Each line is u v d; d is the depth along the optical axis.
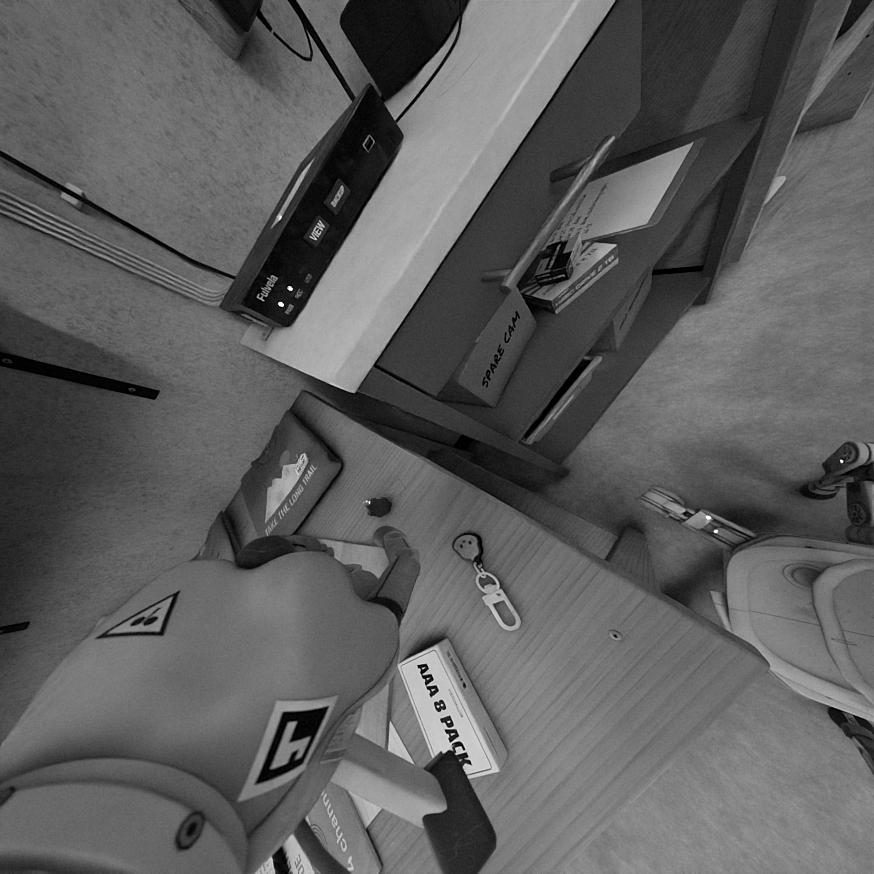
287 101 0.374
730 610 0.428
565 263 0.470
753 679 0.129
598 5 0.181
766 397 0.680
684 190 0.465
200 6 0.289
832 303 0.665
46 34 0.262
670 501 0.543
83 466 0.445
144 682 0.057
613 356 0.814
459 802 0.083
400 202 0.238
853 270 0.662
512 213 0.230
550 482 0.925
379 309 0.199
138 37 0.290
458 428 0.353
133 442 0.468
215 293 0.422
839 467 0.463
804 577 0.395
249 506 0.500
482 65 0.229
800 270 0.720
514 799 0.166
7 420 0.371
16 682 0.558
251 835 0.050
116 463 0.469
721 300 0.804
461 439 1.120
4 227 0.299
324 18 0.357
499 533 0.226
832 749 0.484
